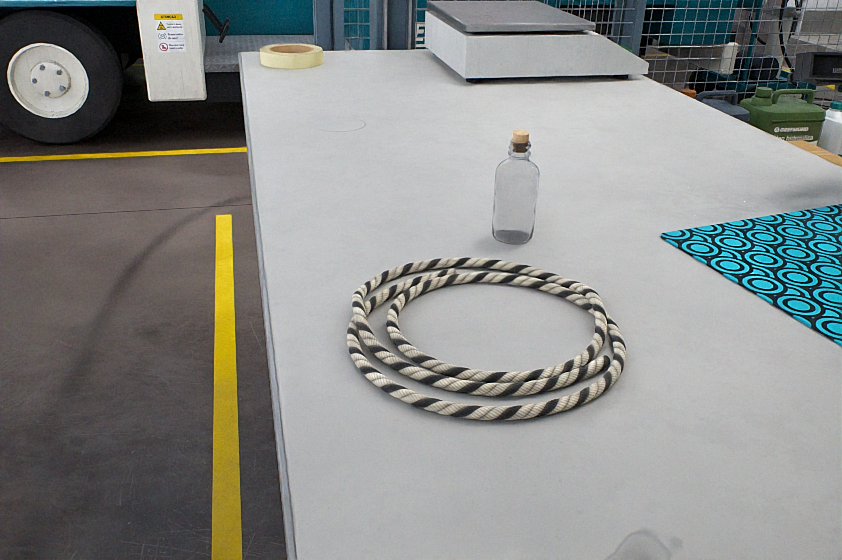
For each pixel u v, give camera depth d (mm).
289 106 1134
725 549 388
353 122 1067
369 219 759
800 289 643
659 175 901
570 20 1309
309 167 893
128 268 2702
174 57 3793
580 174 897
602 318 569
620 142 1016
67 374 2117
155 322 2378
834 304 621
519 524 400
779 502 419
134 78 5266
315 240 711
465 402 493
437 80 1313
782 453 456
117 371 2137
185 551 1571
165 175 3560
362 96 1200
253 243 2917
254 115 1085
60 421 1934
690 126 1095
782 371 535
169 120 4373
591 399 497
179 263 2748
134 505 1682
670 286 647
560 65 1306
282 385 504
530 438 463
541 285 629
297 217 759
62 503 1682
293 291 621
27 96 3791
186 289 2575
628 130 1068
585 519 404
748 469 443
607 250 708
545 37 1278
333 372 520
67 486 1729
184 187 3428
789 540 395
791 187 876
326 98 1182
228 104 4720
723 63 4493
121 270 2687
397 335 548
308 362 530
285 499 413
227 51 4143
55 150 3841
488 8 1413
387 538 389
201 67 3843
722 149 1000
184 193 3362
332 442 454
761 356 552
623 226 760
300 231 728
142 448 1851
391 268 663
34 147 3874
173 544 1586
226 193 3376
